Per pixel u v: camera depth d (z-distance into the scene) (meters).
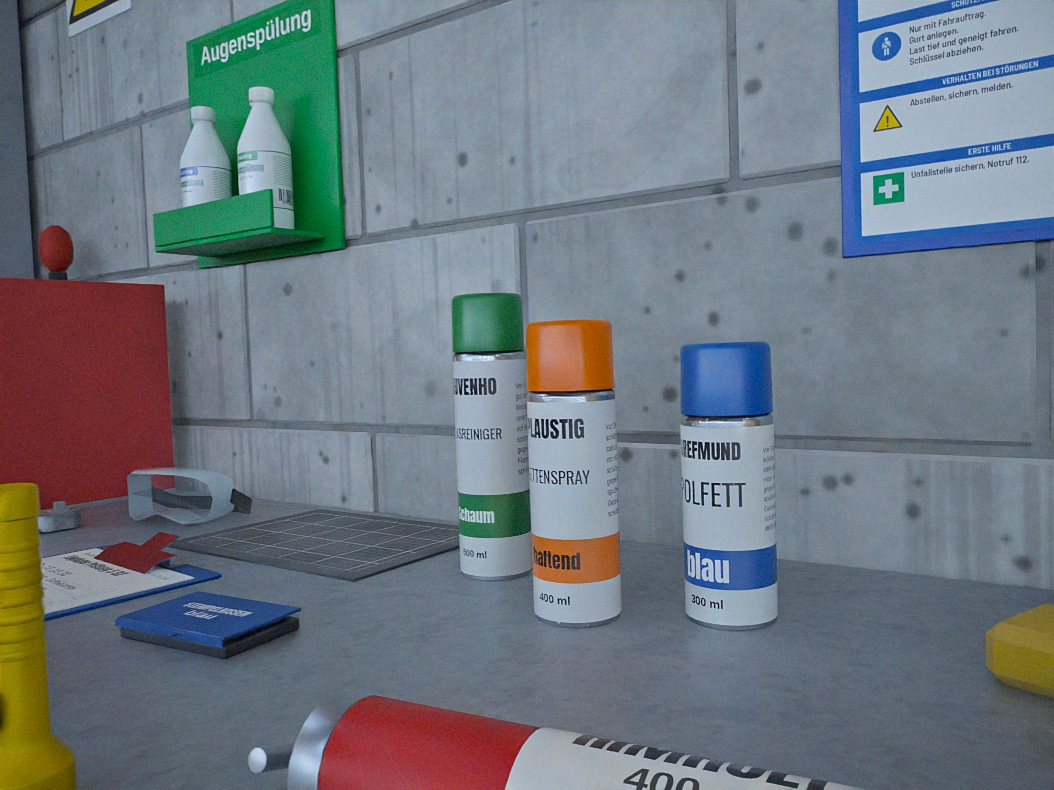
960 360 0.704
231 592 0.733
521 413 0.747
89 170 1.478
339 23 1.101
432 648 0.576
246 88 1.205
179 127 1.317
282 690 0.512
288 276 1.189
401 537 0.915
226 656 0.568
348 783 0.321
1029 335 0.674
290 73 1.150
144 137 1.374
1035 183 0.662
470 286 1.000
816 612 0.623
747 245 0.803
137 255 1.406
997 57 0.672
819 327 0.769
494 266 0.978
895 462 0.738
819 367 0.771
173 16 1.309
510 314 0.737
